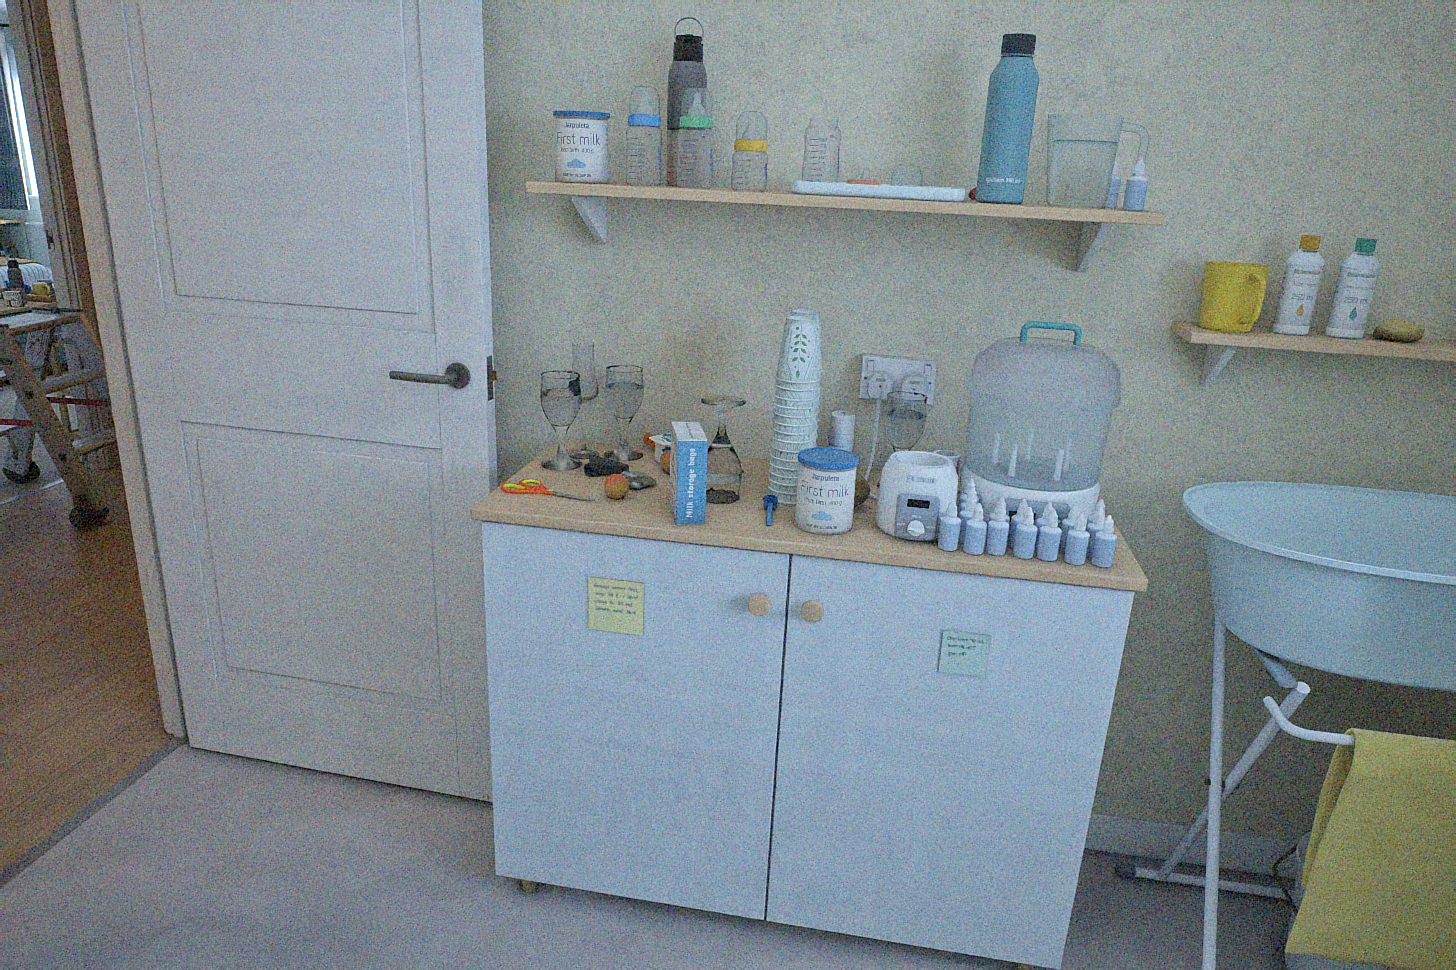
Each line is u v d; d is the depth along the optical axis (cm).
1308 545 180.3
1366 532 178.7
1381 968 171.7
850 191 167.4
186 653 233.0
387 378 198.6
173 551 224.4
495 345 210.0
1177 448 190.8
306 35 180.5
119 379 216.9
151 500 226.8
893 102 180.8
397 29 176.5
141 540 230.9
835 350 197.1
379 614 217.3
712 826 181.5
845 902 181.4
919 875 176.6
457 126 179.5
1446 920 147.8
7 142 781.8
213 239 197.6
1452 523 175.6
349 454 206.6
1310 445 186.2
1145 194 160.5
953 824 172.0
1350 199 172.1
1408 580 141.6
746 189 186.4
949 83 178.1
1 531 369.1
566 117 176.0
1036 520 163.6
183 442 214.9
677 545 164.9
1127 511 196.4
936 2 174.4
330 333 198.3
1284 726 147.2
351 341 197.8
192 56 186.6
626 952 186.5
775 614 165.6
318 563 216.6
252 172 191.2
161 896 194.9
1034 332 189.0
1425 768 141.0
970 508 160.4
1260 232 176.4
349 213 189.5
